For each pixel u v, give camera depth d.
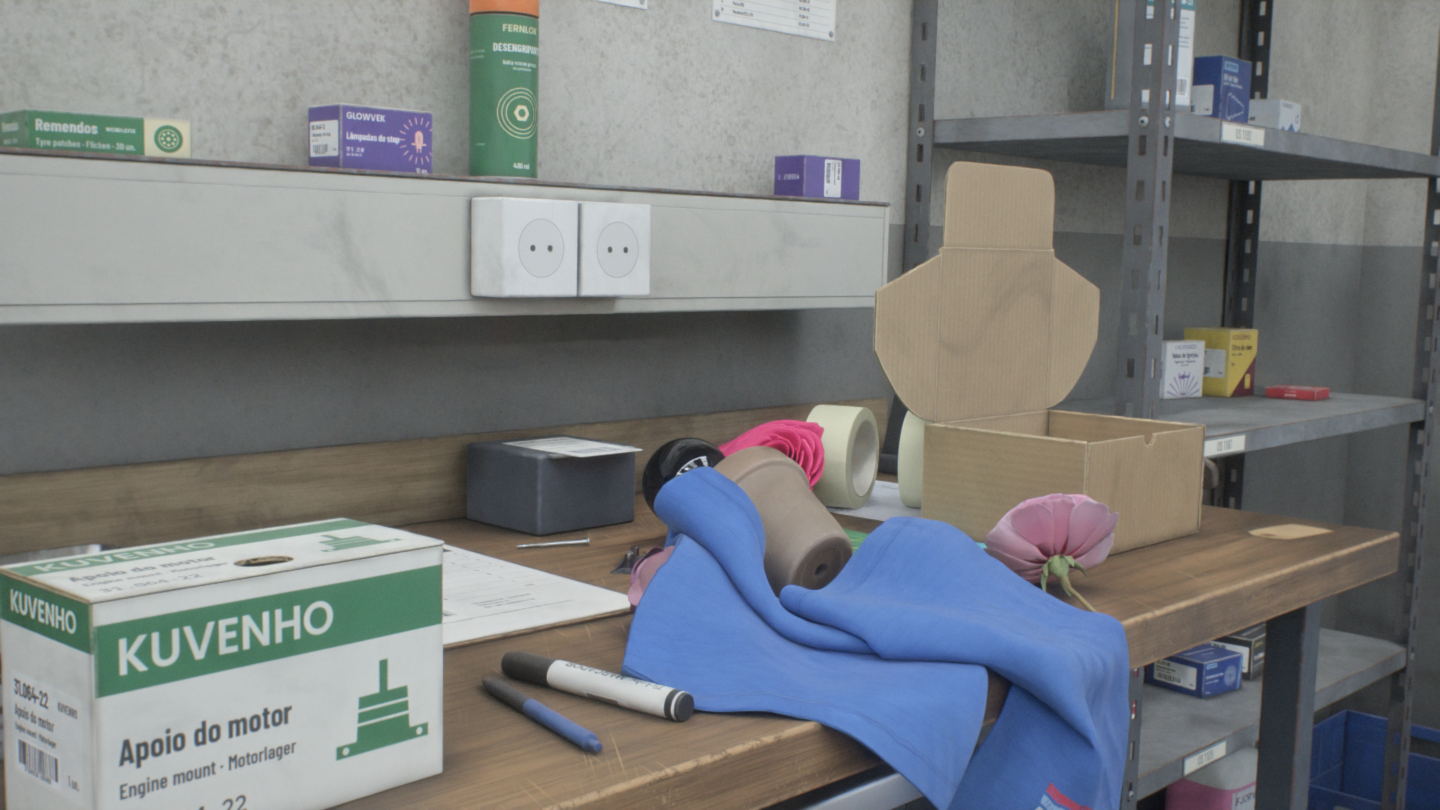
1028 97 2.090
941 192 1.964
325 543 0.716
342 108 1.237
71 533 1.167
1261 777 1.517
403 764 0.724
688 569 0.981
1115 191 2.284
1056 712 0.985
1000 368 1.471
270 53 1.262
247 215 1.132
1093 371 2.288
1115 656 1.050
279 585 0.662
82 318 1.051
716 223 1.496
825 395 1.832
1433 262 2.364
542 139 1.480
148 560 0.670
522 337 1.485
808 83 1.756
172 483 1.223
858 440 1.570
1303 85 2.730
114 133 1.085
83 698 0.607
